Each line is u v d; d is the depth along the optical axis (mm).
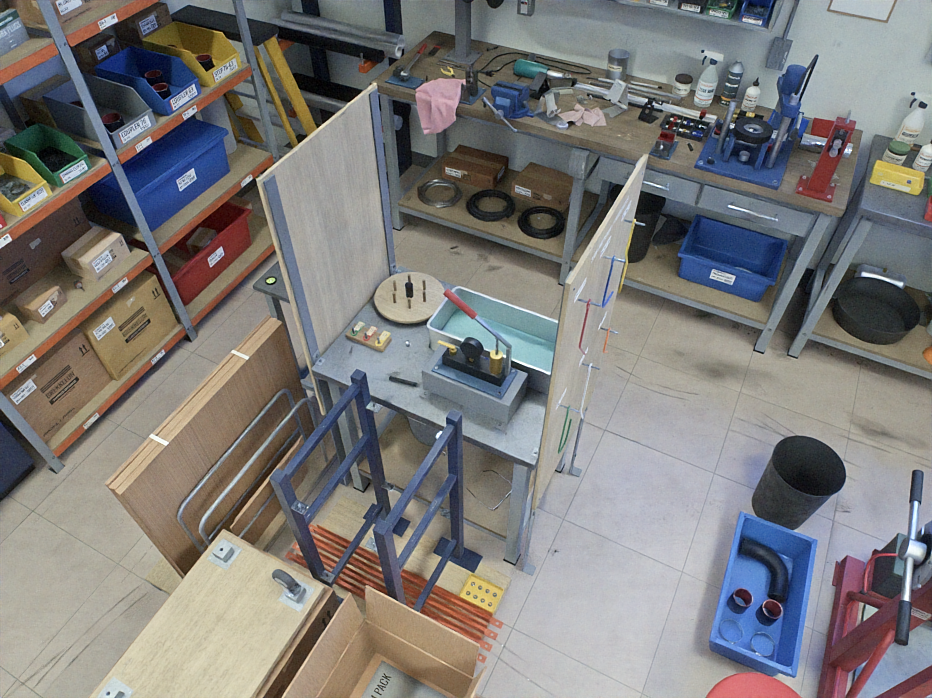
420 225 3962
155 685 1870
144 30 2931
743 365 3255
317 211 1951
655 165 2843
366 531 2491
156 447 2058
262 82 3383
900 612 1656
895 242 3240
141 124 2668
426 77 3241
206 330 3432
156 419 3074
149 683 1873
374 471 2375
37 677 2350
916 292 3289
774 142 2658
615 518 2739
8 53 2152
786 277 3390
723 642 2273
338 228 2085
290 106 3984
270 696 1924
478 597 2483
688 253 3227
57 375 2785
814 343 3344
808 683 2322
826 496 2426
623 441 2979
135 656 1921
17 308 2715
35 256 2771
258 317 3488
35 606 2516
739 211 2841
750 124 2694
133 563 2627
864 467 2881
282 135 4292
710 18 2753
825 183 2600
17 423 2620
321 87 4021
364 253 2288
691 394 3144
